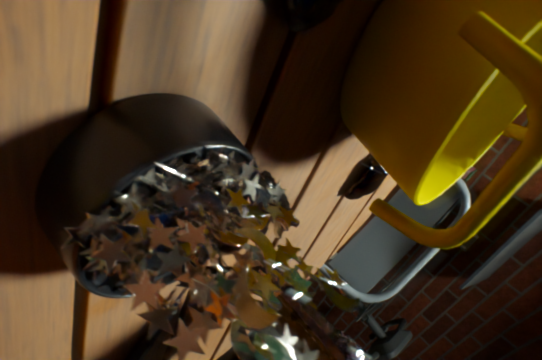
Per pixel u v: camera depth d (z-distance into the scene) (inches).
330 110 8.58
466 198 33.28
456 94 5.82
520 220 58.23
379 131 7.49
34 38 3.59
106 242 4.01
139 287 3.97
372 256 36.32
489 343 65.31
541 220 51.28
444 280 69.16
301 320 10.50
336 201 13.35
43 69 3.83
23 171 4.45
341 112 8.71
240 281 4.00
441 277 69.48
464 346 68.66
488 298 63.99
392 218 7.81
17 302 5.87
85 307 7.35
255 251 5.59
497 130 10.16
